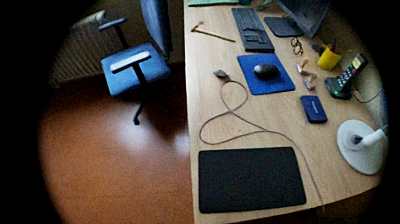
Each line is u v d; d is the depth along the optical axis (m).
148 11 0.881
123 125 1.367
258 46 0.693
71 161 1.200
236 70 0.638
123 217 1.025
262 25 0.786
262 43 0.706
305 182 0.432
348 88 0.546
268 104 0.559
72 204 1.040
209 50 0.697
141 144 1.285
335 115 0.542
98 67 1.365
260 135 0.501
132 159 1.224
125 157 1.230
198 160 0.458
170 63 1.674
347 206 0.729
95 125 1.365
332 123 0.526
